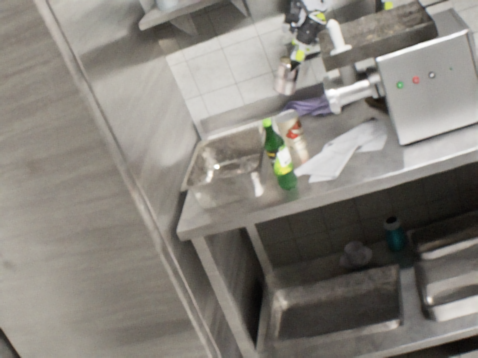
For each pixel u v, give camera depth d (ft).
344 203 8.151
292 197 5.871
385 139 5.912
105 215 6.058
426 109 5.345
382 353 6.410
